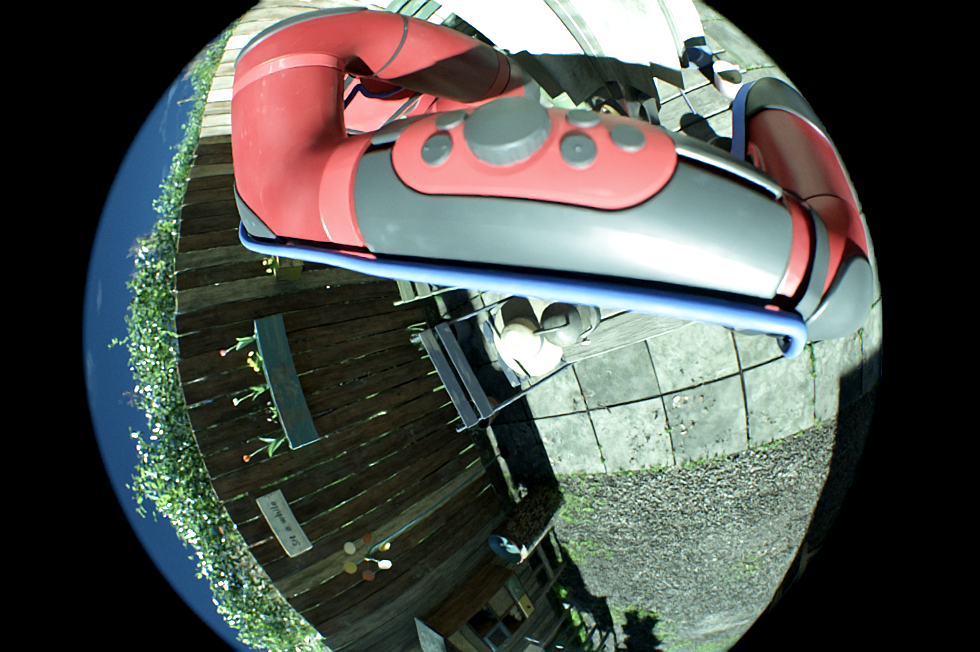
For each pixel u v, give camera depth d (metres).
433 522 1.536
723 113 0.325
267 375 1.029
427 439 1.738
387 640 0.917
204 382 0.884
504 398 1.917
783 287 0.058
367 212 0.109
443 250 0.110
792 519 0.600
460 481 1.798
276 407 1.127
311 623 0.709
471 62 0.216
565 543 1.805
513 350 1.099
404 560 1.293
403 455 1.579
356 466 1.351
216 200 1.051
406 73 0.195
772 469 0.789
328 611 0.826
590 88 0.186
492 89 0.278
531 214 0.085
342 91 0.145
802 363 0.679
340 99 0.145
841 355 0.474
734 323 0.069
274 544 0.847
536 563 1.987
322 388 1.365
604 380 1.425
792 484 0.667
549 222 0.084
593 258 0.087
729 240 0.060
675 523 1.210
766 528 0.745
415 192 0.097
